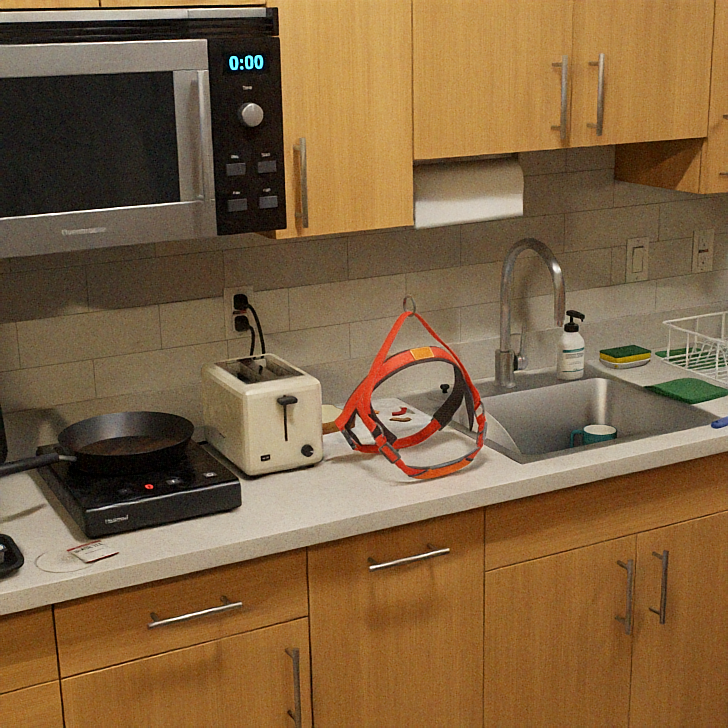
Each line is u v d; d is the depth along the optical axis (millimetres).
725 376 3026
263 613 2230
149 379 2661
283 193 2275
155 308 2629
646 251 3200
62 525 2217
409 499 2302
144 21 2091
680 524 2659
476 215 2655
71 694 2093
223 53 2160
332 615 2300
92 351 2588
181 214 2195
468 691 2496
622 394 2980
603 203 3107
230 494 2241
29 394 2548
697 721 2833
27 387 2543
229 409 2431
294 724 2318
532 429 2972
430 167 2609
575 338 2990
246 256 2697
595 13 2576
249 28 2210
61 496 2270
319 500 2306
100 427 2452
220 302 2695
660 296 3265
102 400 2610
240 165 2219
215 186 2215
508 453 2524
